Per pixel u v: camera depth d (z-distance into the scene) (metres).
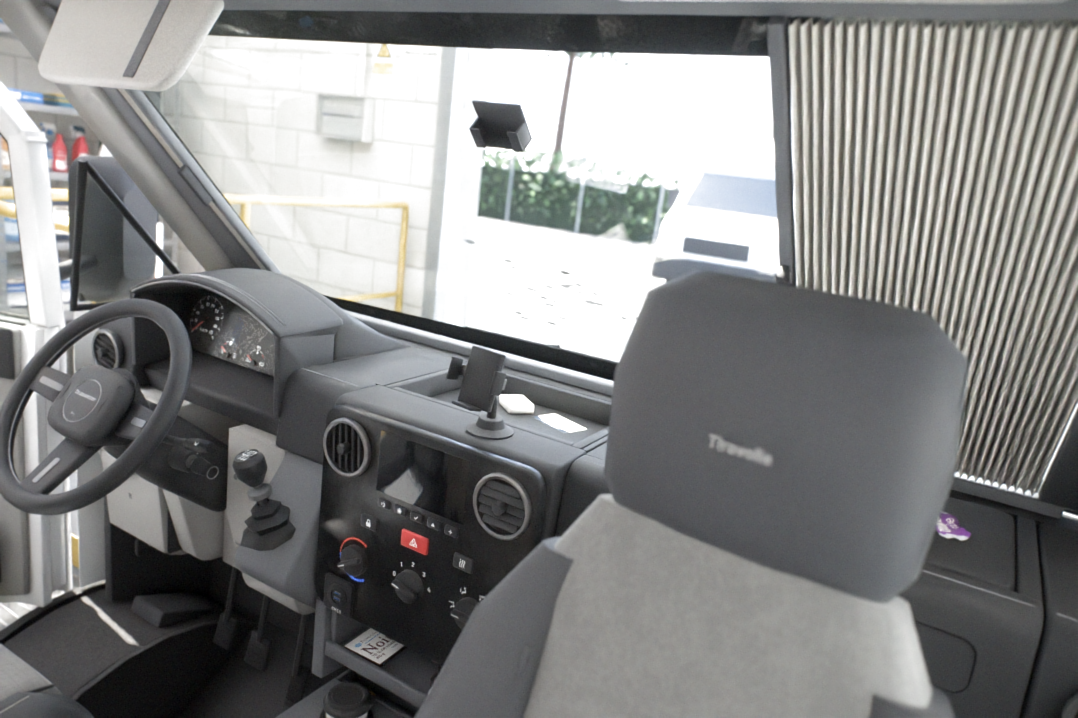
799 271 0.963
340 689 1.266
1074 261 0.775
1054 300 0.818
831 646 0.530
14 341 1.597
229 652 1.877
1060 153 0.695
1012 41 0.637
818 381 0.527
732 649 0.563
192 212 1.677
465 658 0.666
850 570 0.524
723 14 0.742
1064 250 0.767
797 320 0.541
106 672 1.601
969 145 0.734
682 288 0.600
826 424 0.520
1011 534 1.004
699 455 0.573
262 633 1.713
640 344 0.609
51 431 1.692
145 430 1.167
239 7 1.068
